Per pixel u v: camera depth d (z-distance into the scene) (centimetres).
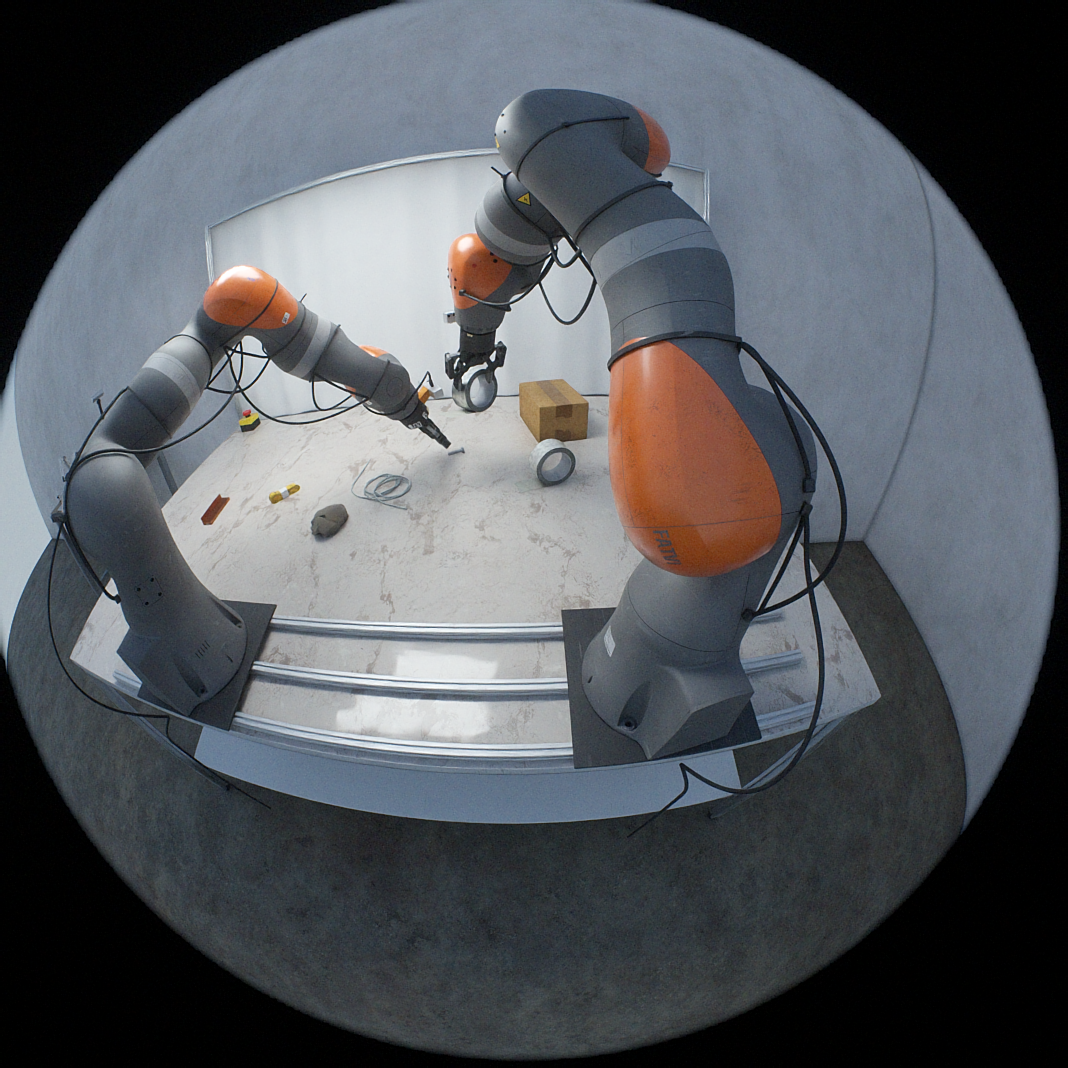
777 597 73.9
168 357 43.2
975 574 109.3
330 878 90.6
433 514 97.3
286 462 121.2
